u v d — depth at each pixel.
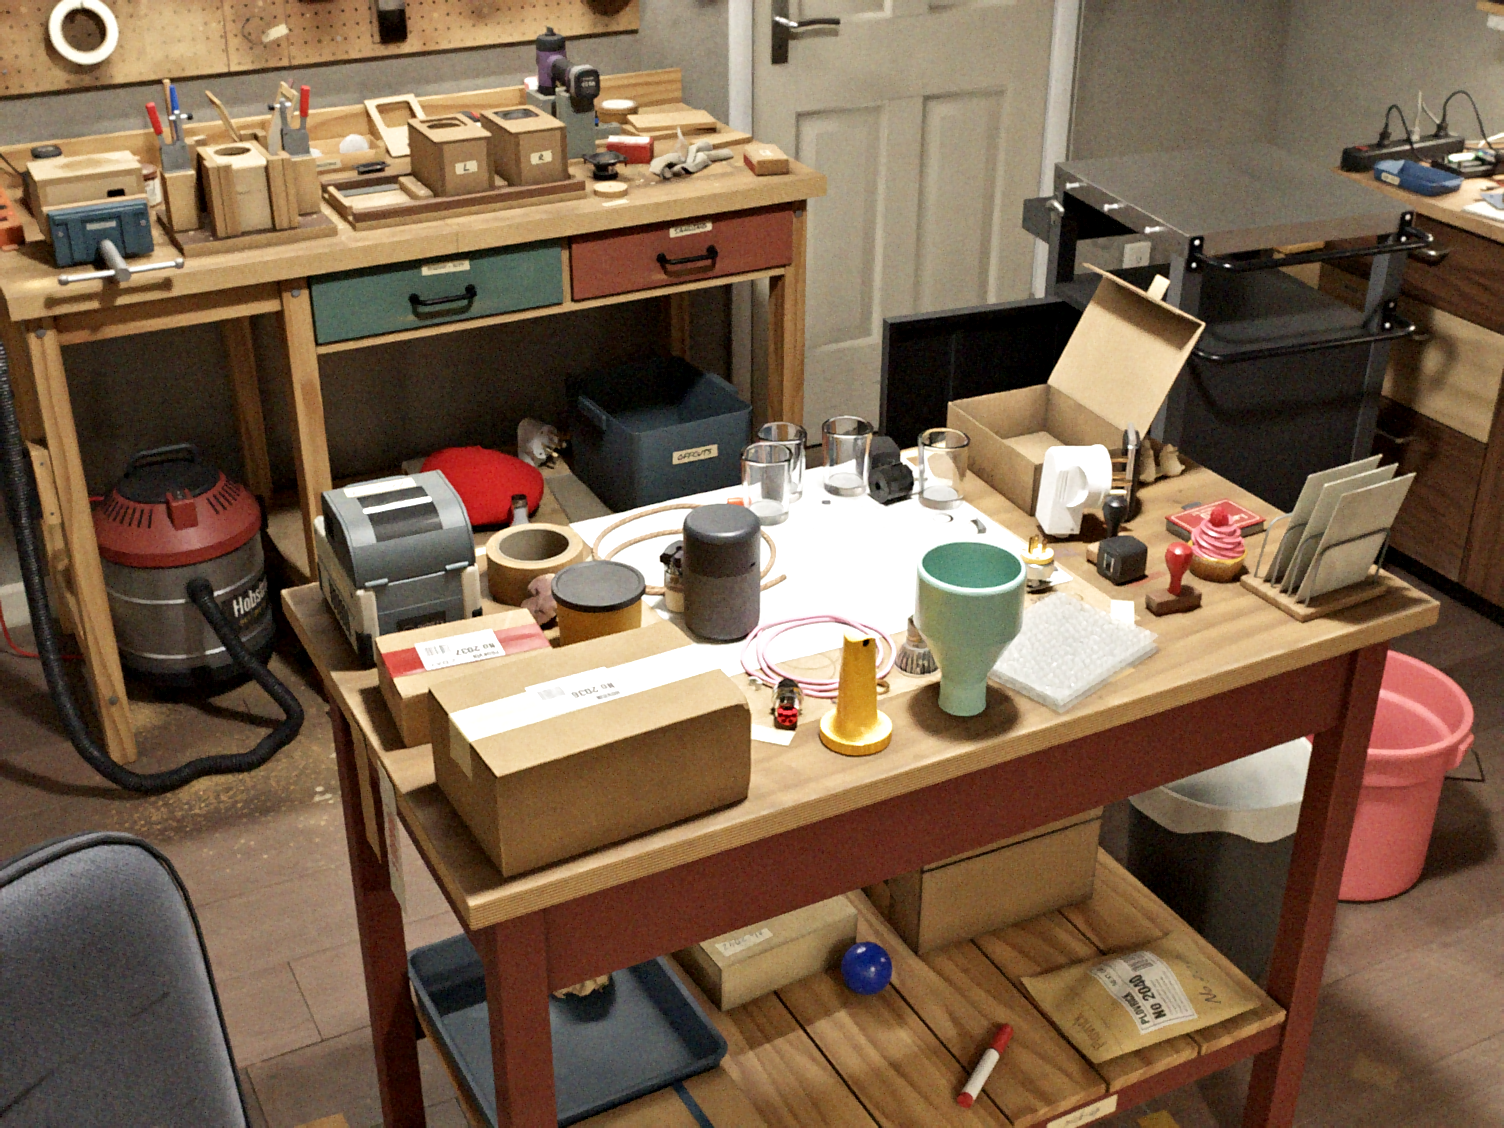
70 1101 1.273
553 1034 2.139
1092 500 2.003
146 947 1.301
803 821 1.607
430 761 1.651
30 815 3.009
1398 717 2.919
